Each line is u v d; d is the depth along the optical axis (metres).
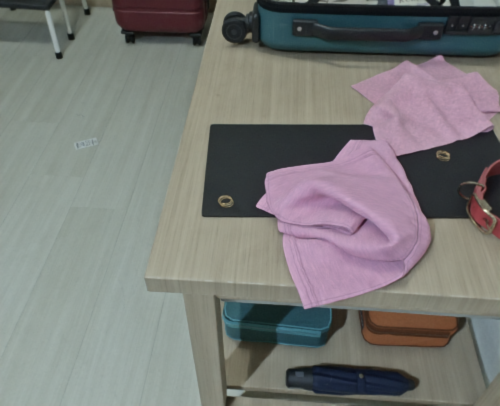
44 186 1.742
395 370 1.008
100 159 1.844
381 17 0.894
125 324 1.368
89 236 1.586
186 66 2.300
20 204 1.681
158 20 2.299
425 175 0.727
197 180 0.722
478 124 0.791
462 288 0.595
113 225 1.619
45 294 1.435
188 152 0.765
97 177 1.776
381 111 0.812
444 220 0.670
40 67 2.276
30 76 2.224
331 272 0.604
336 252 0.613
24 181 1.759
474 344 1.120
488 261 0.623
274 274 0.606
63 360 1.296
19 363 1.291
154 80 2.216
